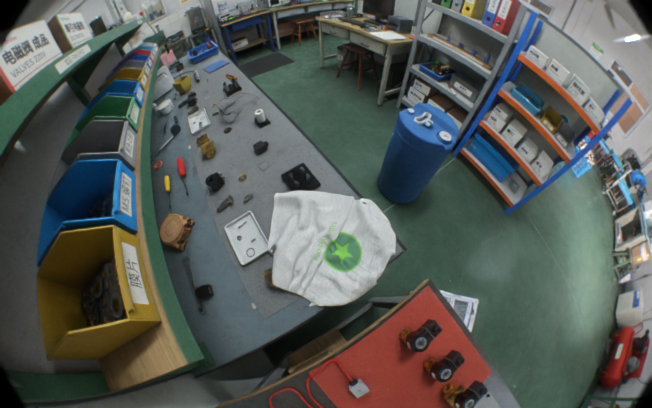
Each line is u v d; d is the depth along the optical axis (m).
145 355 0.143
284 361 0.818
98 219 0.152
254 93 0.825
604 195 1.500
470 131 1.360
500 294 1.112
